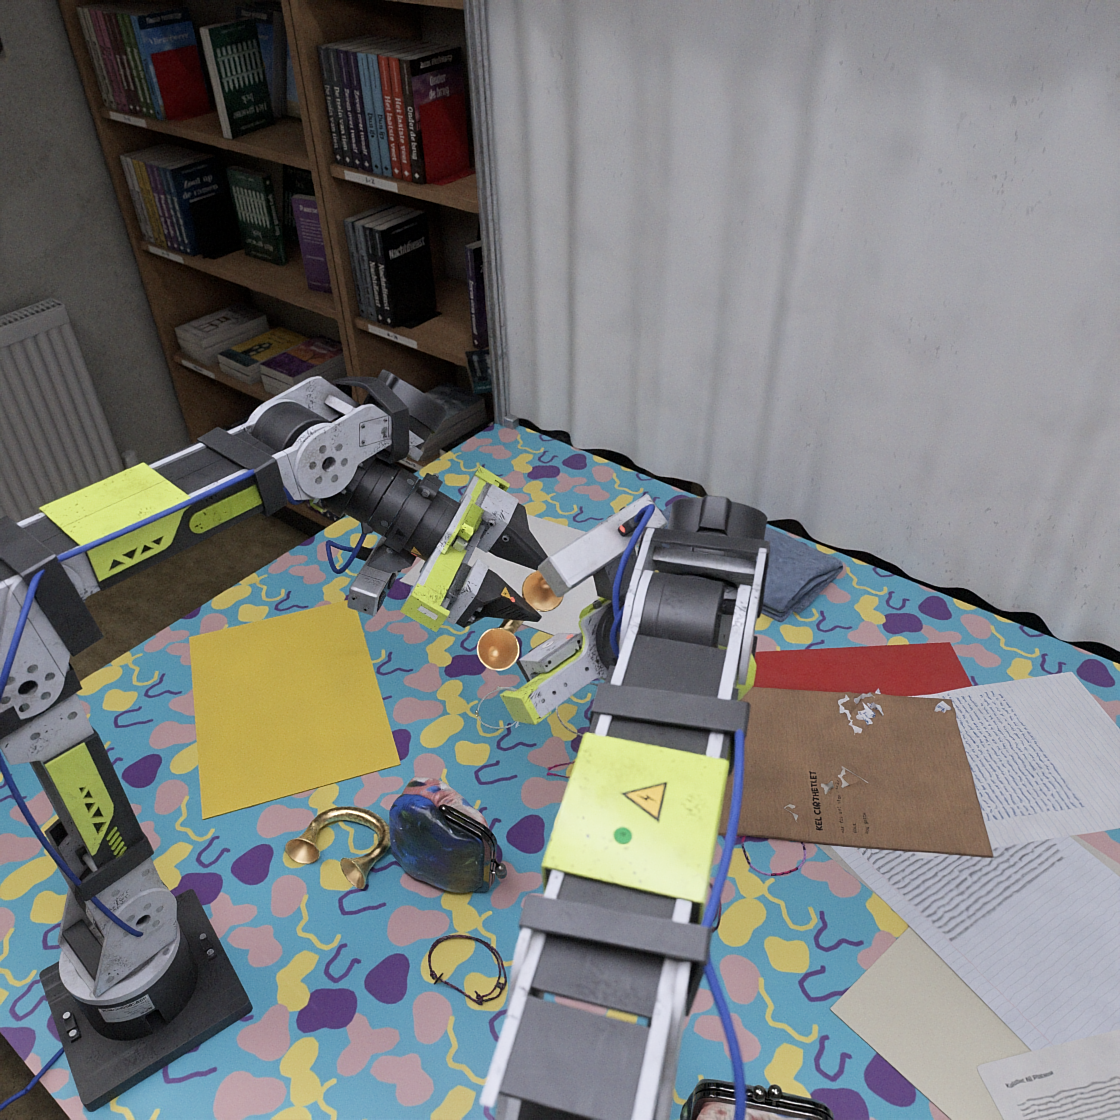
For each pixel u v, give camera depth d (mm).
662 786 444
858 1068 803
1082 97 904
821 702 1116
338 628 1239
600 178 1294
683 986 373
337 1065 815
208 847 987
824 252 1153
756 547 556
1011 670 1157
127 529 606
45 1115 1623
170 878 960
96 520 628
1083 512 1124
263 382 2584
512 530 827
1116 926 895
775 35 1058
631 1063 357
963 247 1050
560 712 1120
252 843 990
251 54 2106
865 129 1056
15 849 991
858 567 1315
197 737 1100
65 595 601
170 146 2508
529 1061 358
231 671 1182
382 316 2125
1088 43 880
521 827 998
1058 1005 837
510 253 1465
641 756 457
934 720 1091
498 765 1062
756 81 1099
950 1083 790
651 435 1470
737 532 599
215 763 1070
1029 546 1173
